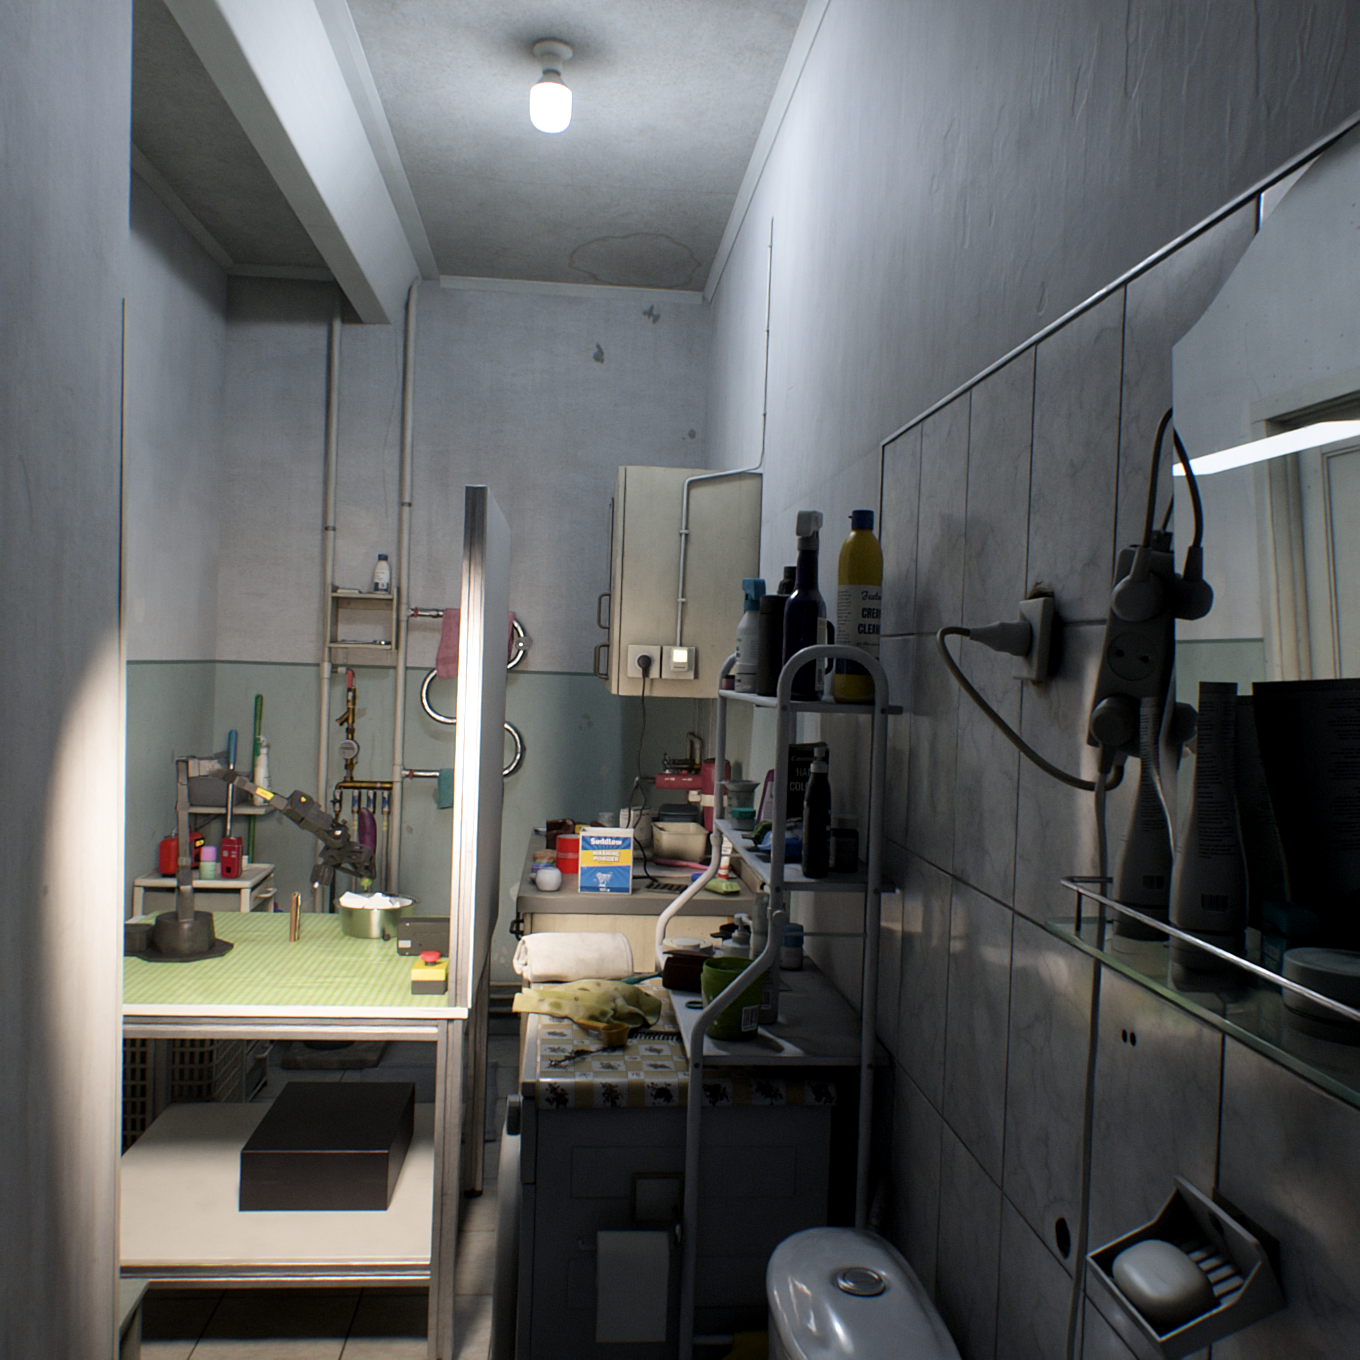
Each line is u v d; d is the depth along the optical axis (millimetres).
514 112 3111
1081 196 1185
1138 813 829
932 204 1695
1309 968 618
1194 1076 901
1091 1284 1060
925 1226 1537
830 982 2093
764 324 3220
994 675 1355
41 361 1672
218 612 4454
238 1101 3653
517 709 4561
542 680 4568
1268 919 721
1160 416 989
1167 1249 833
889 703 1795
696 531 3137
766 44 2725
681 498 3132
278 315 4454
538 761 4572
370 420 4492
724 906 2896
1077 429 1153
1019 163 1359
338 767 4504
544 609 4564
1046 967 1182
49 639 1715
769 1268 1389
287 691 4482
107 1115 1959
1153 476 880
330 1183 2581
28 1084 1669
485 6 2608
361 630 4503
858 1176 1691
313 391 4471
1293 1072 783
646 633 3130
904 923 1677
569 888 2964
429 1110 3172
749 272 3547
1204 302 925
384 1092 2933
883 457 1883
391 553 4508
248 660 4468
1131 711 924
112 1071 1978
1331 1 795
